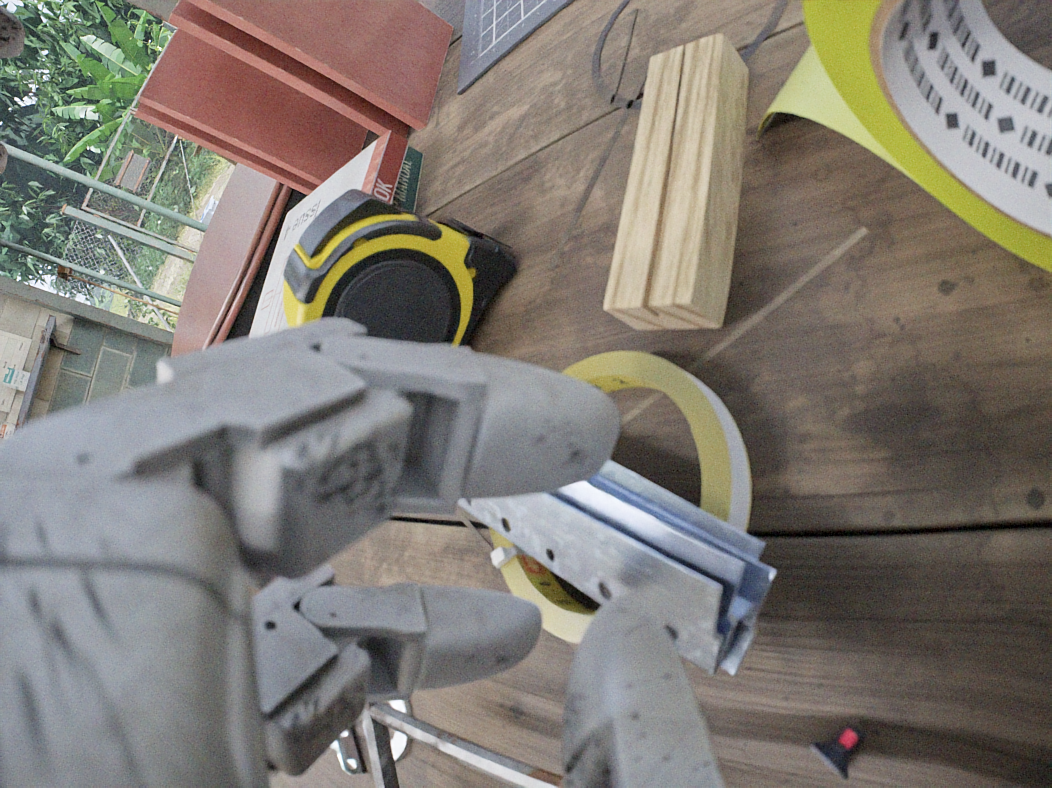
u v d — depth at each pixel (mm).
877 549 109
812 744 98
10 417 2279
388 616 107
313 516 64
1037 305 93
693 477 149
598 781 70
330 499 66
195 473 68
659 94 170
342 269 190
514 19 303
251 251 574
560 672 161
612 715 67
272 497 61
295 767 86
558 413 93
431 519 231
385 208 196
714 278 150
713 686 126
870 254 126
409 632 105
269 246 595
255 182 681
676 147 158
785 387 136
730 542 117
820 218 139
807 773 102
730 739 118
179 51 323
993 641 85
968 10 81
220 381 64
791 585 121
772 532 133
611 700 72
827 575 115
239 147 383
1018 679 80
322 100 330
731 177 157
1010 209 88
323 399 67
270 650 91
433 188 313
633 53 217
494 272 224
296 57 291
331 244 189
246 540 67
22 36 172
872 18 70
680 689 74
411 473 98
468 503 189
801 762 104
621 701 72
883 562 107
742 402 144
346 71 308
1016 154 87
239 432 58
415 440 100
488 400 87
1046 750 75
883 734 94
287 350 77
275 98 379
